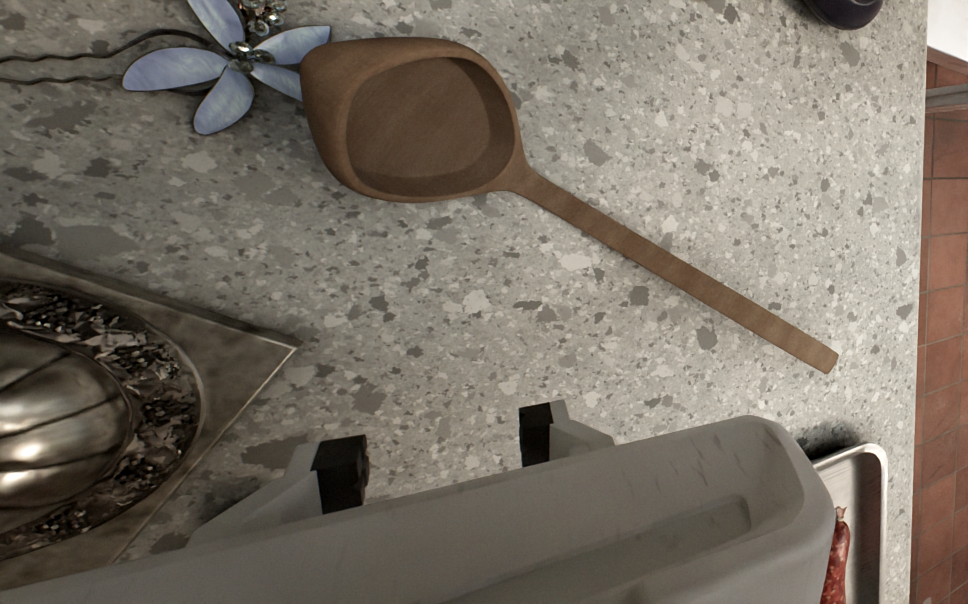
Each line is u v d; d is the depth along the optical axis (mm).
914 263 479
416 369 264
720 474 161
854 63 401
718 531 143
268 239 225
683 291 345
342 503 150
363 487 155
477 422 284
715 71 334
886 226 450
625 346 327
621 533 134
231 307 221
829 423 446
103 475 195
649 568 129
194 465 215
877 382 475
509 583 118
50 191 189
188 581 103
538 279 291
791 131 376
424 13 244
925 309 1790
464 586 113
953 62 719
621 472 153
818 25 376
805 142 385
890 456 503
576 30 283
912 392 507
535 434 178
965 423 2049
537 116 278
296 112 224
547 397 304
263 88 217
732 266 365
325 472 145
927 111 1102
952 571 2166
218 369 215
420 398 267
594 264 308
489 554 121
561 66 282
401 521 124
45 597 96
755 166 363
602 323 317
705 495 151
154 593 100
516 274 284
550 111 282
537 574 121
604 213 307
